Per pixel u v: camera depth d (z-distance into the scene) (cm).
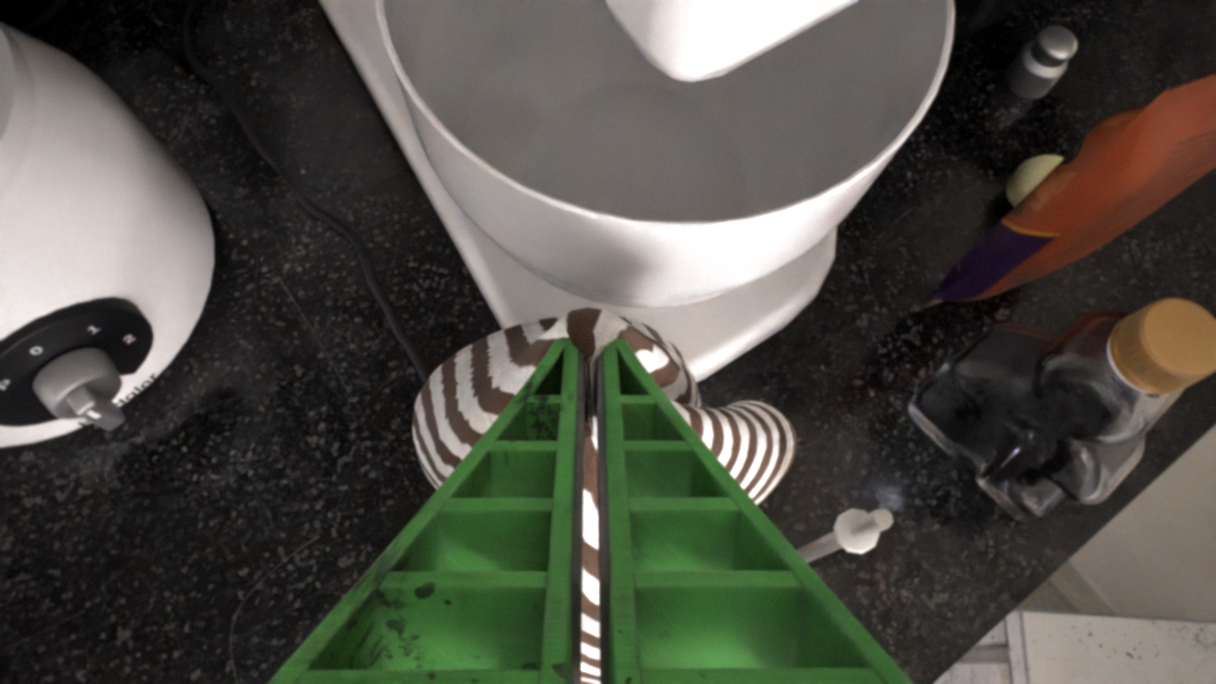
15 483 41.2
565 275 32.7
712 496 11.2
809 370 45.0
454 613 9.2
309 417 42.9
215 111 49.0
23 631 38.9
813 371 45.0
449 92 39.2
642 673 8.0
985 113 51.3
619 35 44.9
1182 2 55.0
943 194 49.1
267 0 51.9
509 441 12.0
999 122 51.1
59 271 34.0
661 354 19.1
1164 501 101.4
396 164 48.3
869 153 36.1
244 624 39.4
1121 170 31.4
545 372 14.1
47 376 35.3
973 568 41.7
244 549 40.6
